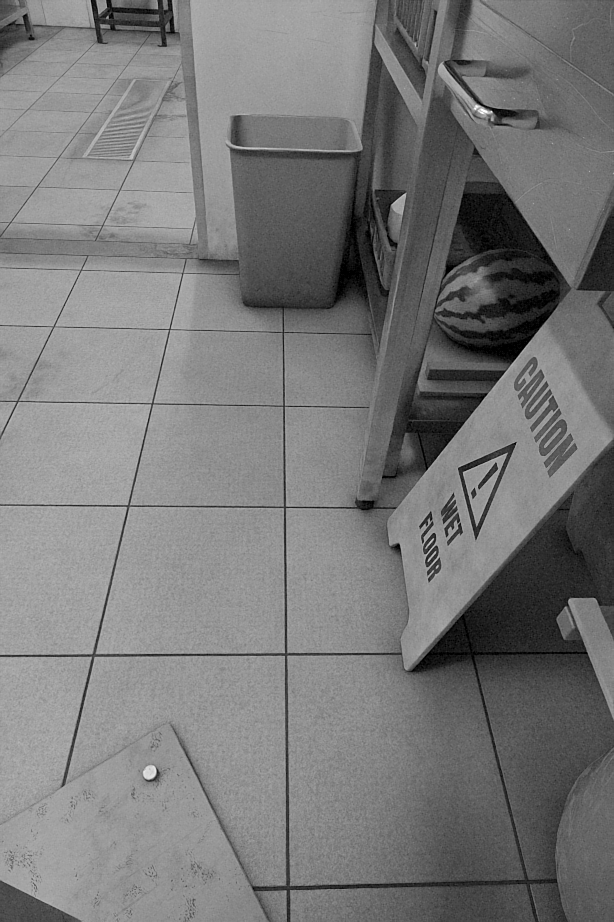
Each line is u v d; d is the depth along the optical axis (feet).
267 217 4.648
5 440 3.964
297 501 3.708
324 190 4.505
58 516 3.536
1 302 5.148
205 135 5.046
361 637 3.075
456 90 1.423
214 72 4.710
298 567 3.361
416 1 3.557
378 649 3.032
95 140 8.090
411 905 2.290
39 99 9.290
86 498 3.644
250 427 4.169
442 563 2.809
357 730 2.743
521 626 3.164
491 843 2.449
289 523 3.581
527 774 2.644
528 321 3.637
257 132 4.870
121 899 2.228
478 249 5.066
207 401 4.345
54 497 3.637
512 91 1.419
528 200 1.321
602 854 1.854
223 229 5.655
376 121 5.003
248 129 4.852
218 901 2.238
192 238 6.178
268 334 4.996
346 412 4.332
